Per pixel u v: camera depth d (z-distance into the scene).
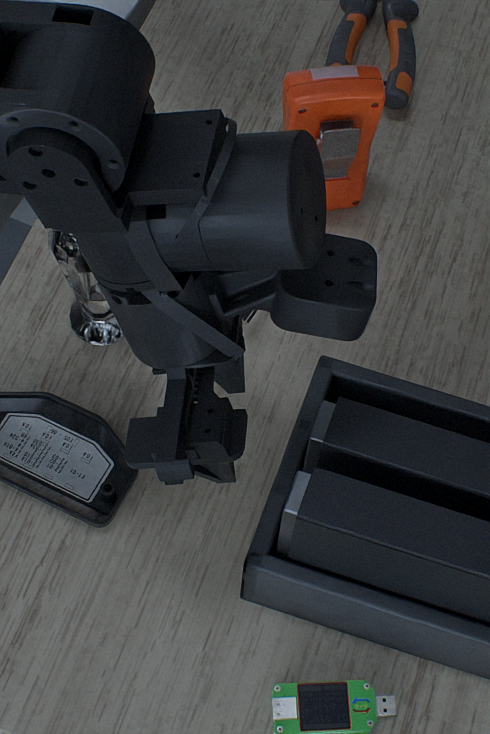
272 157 0.532
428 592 0.695
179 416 0.614
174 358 0.624
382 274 0.890
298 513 0.665
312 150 0.561
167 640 0.752
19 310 0.863
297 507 0.671
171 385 0.628
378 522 0.664
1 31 0.517
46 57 0.501
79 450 0.809
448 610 0.708
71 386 0.835
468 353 0.860
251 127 0.953
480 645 0.701
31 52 0.506
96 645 0.748
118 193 0.535
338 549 0.685
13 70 0.507
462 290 0.886
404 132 0.956
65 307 0.866
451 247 0.904
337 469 0.709
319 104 0.806
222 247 0.545
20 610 0.757
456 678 0.746
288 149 0.532
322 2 1.023
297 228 0.538
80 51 0.502
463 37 1.010
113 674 0.740
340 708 0.723
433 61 0.995
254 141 0.542
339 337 0.609
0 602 0.759
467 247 0.905
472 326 0.871
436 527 0.664
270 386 0.841
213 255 0.550
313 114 0.814
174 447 0.603
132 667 0.742
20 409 0.821
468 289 0.887
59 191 0.517
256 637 0.755
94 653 0.746
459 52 1.001
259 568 0.714
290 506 0.671
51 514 0.789
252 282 0.614
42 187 0.517
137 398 0.833
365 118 0.825
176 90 0.969
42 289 0.873
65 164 0.500
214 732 0.725
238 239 0.540
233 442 0.622
